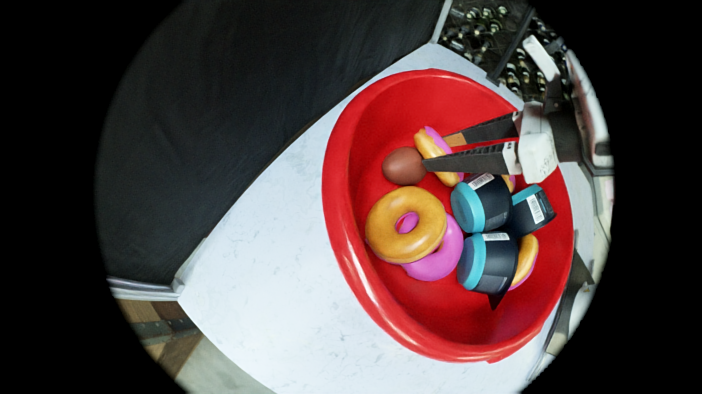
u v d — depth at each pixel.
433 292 0.262
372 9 0.254
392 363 0.215
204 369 0.653
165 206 0.161
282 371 0.194
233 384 0.657
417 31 0.451
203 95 0.143
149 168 0.120
